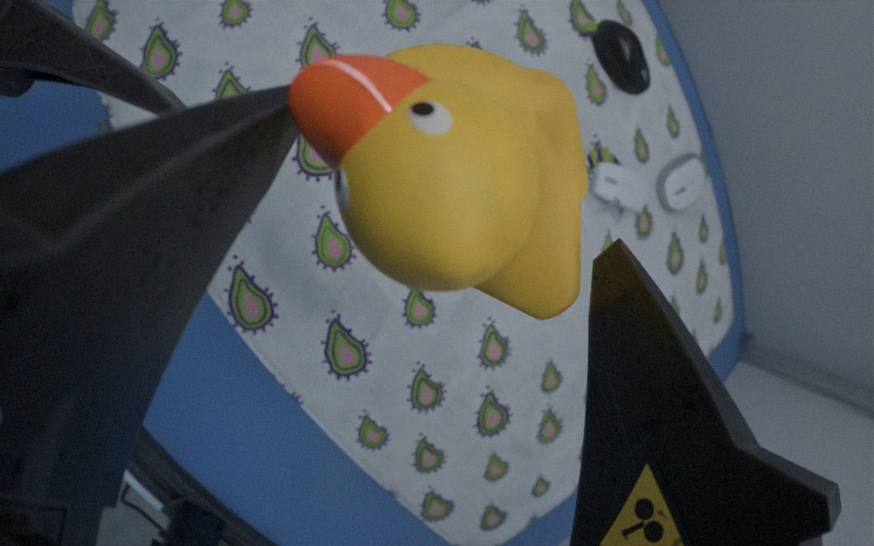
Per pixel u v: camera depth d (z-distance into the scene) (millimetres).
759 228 425
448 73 73
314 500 344
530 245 93
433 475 379
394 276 57
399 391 348
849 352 303
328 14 269
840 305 308
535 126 82
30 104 185
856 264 262
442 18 297
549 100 80
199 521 260
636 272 75
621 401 69
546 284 92
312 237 302
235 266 286
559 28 332
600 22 332
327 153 56
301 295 307
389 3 281
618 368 73
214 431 301
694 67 386
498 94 76
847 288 288
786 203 355
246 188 52
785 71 257
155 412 280
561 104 81
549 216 91
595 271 89
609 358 76
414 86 53
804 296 379
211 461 304
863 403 261
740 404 486
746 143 377
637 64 330
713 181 443
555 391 407
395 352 340
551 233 91
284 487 332
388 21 285
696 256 450
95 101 216
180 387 285
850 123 202
